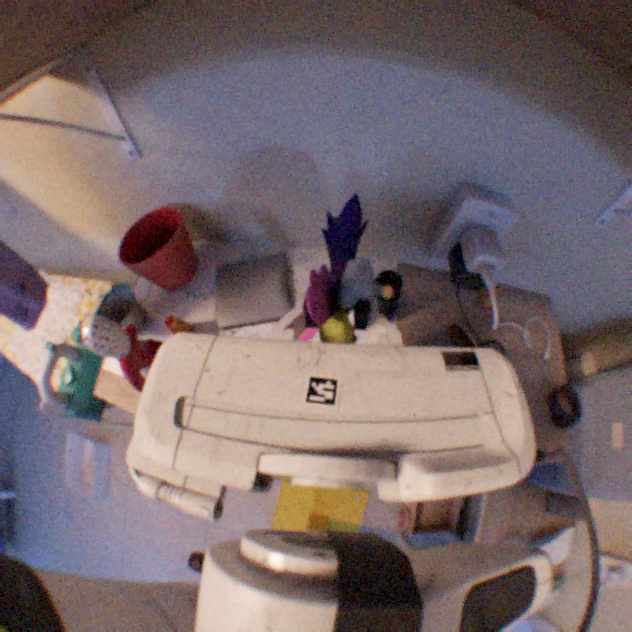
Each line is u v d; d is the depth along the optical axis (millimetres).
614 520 176
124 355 188
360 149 199
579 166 125
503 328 305
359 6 77
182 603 56
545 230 215
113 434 1090
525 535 323
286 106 165
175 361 110
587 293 282
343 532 80
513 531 337
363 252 348
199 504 74
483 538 346
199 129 187
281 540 65
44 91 86
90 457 1003
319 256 355
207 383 102
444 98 131
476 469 64
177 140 197
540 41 53
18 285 150
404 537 825
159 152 210
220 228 340
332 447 85
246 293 317
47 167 192
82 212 304
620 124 62
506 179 180
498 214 190
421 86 128
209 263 355
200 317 317
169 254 263
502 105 116
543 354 282
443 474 64
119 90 126
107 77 108
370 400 96
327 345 117
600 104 63
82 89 109
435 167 197
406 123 163
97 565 654
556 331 300
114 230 357
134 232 279
